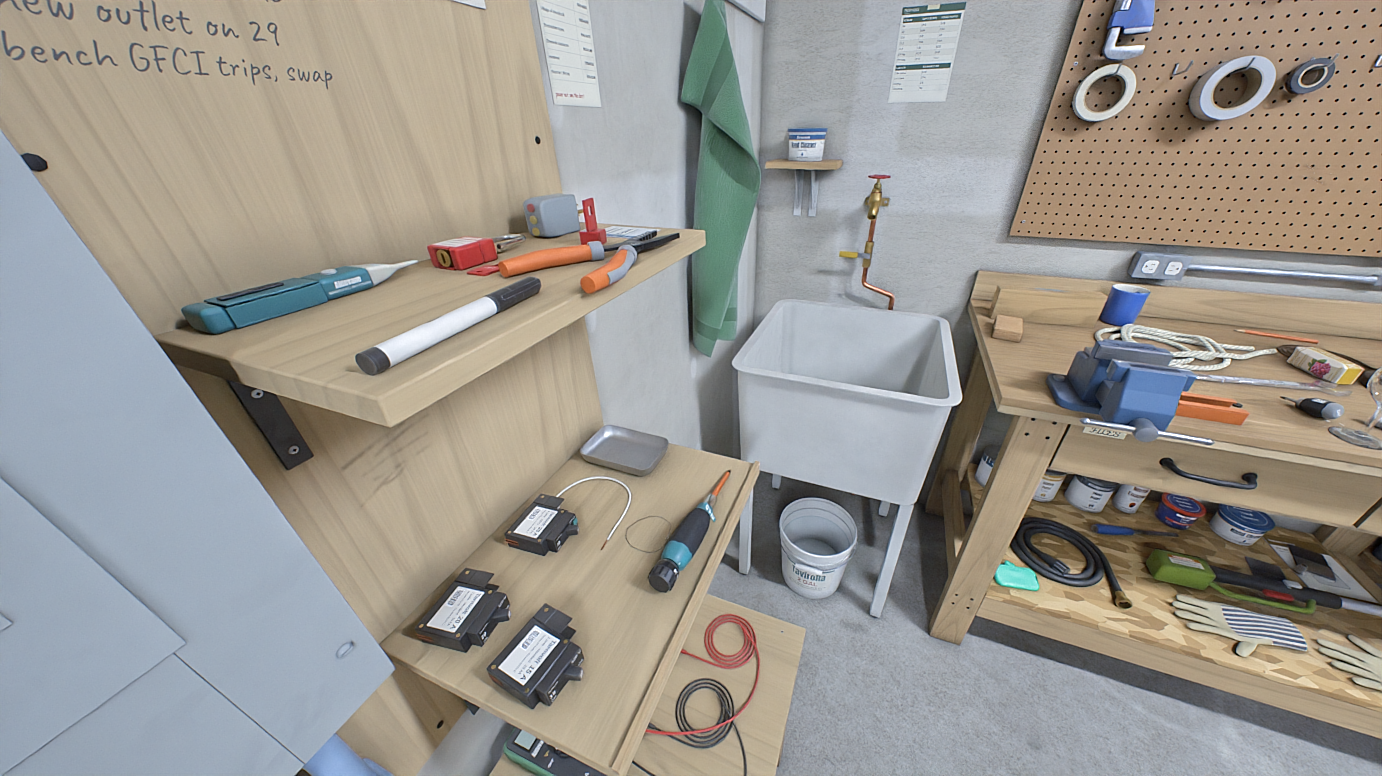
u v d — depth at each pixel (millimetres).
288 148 328
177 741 253
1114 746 1127
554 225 514
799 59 1269
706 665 790
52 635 204
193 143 284
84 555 209
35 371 189
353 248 379
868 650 1339
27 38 226
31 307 185
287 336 278
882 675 1277
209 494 247
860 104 1268
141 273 274
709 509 596
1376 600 1176
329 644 323
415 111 407
